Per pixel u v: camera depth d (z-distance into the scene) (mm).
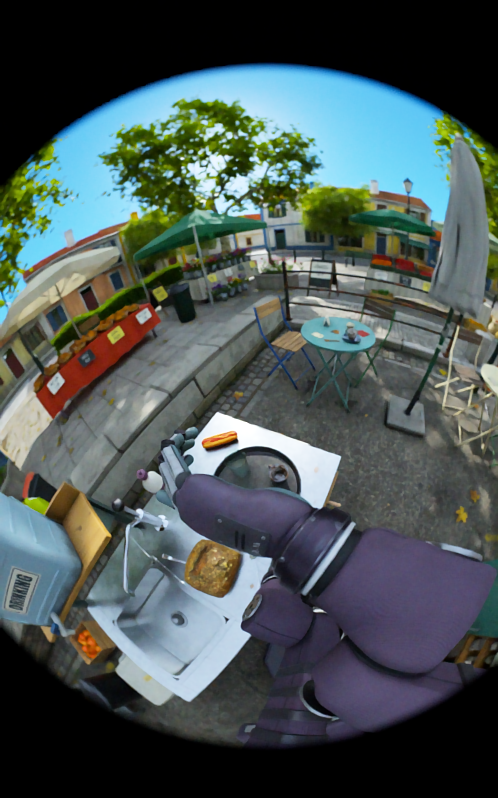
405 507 1102
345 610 56
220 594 353
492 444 1178
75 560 201
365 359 2294
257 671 428
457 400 1649
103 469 1055
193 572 379
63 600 118
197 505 120
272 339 2832
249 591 390
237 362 2256
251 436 759
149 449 1442
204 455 722
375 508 1156
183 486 128
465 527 823
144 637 265
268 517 107
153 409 1396
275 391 2073
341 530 92
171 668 169
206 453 727
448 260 574
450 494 1049
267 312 1799
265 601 162
